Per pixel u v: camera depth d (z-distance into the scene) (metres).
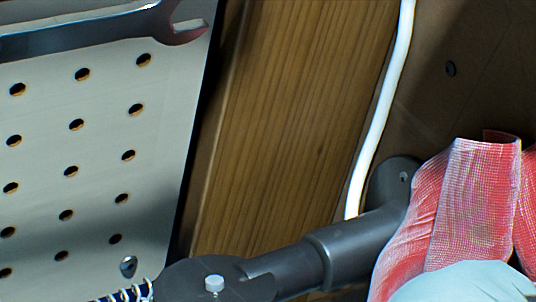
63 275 0.531
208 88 0.521
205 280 0.501
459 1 0.500
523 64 0.476
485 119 0.503
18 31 0.377
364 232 0.534
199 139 0.539
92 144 0.483
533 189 0.474
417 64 0.533
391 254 0.519
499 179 0.466
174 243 0.588
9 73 0.434
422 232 0.520
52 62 0.441
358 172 0.569
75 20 0.385
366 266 0.532
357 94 0.558
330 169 0.589
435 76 0.525
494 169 0.466
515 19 0.474
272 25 0.494
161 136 0.502
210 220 0.565
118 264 0.547
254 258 0.518
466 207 0.481
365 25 0.526
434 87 0.527
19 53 0.382
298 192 0.588
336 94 0.550
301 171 0.577
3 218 0.485
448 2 0.506
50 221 0.501
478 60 0.498
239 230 0.583
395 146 0.562
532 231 0.472
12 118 0.450
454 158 0.490
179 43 0.414
